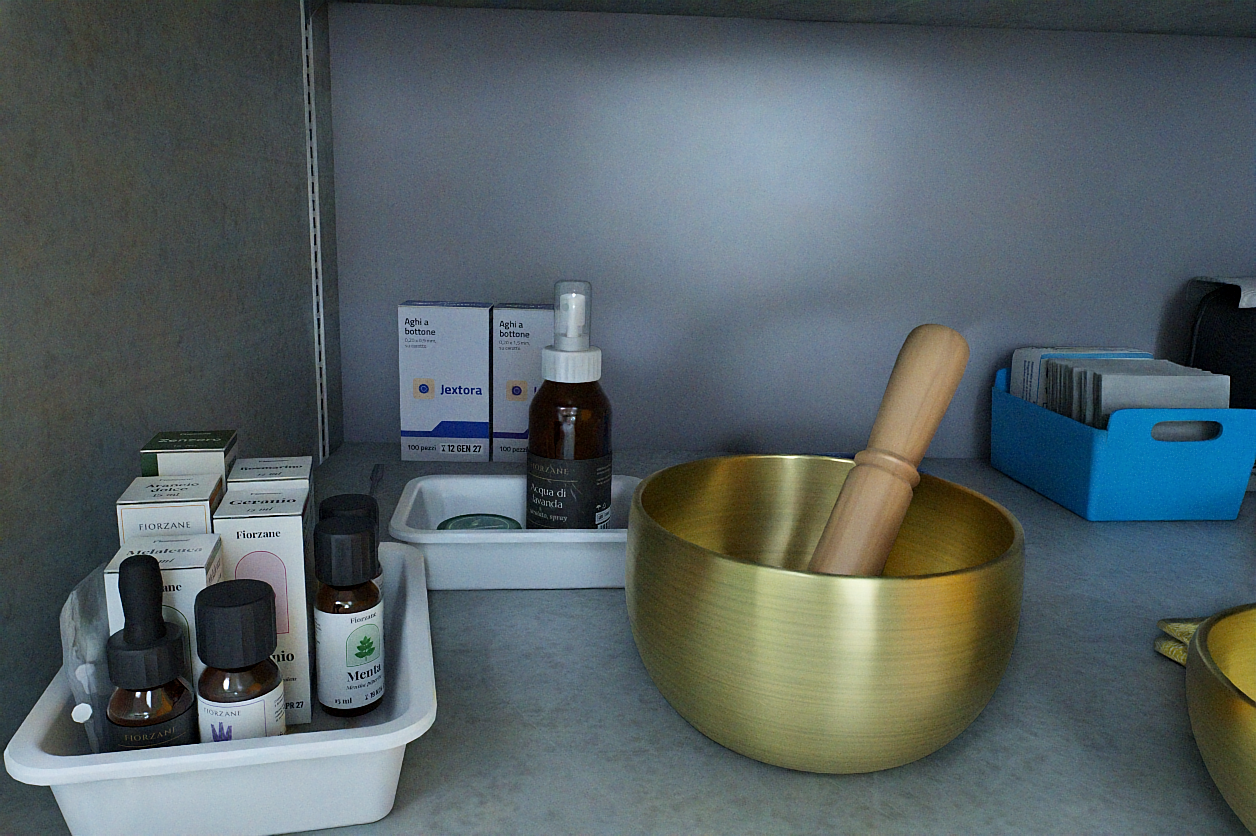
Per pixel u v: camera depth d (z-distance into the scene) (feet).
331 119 2.375
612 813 1.047
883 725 1.016
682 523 1.404
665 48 2.355
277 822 0.978
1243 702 0.930
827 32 2.353
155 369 1.490
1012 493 2.292
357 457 2.410
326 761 0.959
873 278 2.494
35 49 1.159
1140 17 2.170
